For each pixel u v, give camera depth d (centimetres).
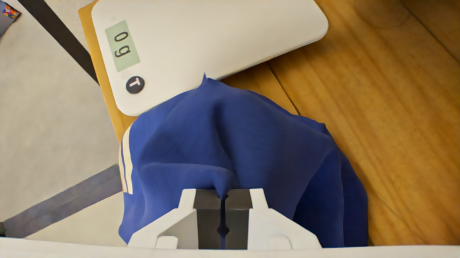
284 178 15.1
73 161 121.6
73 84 133.3
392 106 21.9
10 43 151.2
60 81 135.5
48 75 138.2
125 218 23.0
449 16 23.2
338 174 18.1
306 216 18.6
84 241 110.9
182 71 23.9
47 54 142.6
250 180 14.2
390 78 22.5
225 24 24.6
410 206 19.6
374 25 24.1
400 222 19.5
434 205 19.3
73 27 36.8
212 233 9.6
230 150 14.8
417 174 20.1
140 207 21.4
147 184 14.2
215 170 10.9
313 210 18.5
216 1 25.5
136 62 24.9
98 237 110.4
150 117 21.0
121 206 112.3
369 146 21.4
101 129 123.4
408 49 23.0
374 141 21.4
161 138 15.6
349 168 19.8
